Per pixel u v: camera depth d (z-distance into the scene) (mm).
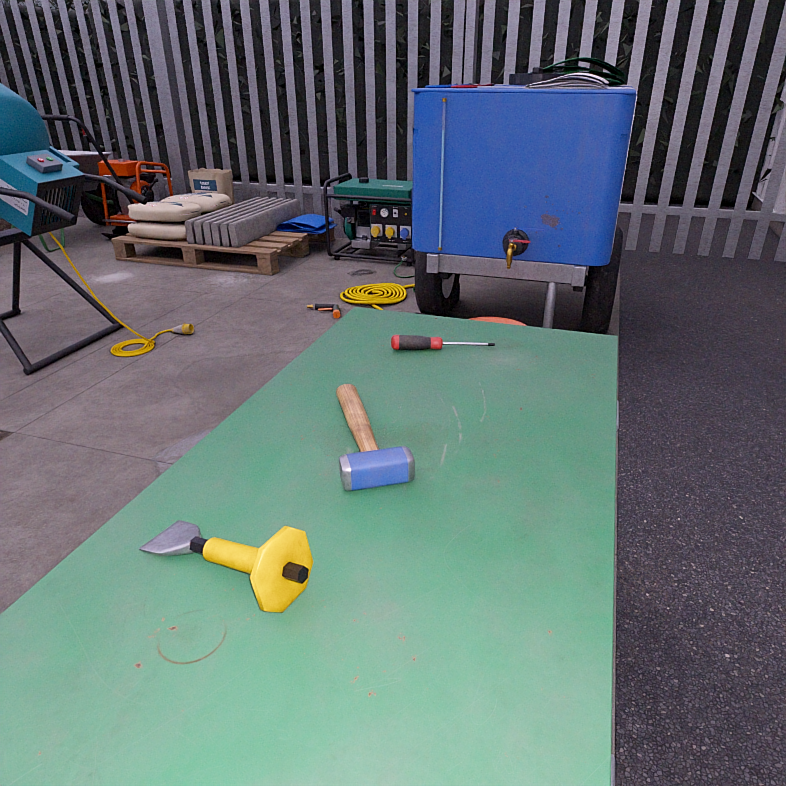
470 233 2475
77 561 700
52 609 637
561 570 688
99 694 550
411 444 923
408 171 4442
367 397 1057
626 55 5316
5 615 630
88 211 4919
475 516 772
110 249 4410
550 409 1020
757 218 3907
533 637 606
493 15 3845
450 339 1288
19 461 1996
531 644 599
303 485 830
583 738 514
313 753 503
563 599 650
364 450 856
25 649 593
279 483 834
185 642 601
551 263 2436
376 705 541
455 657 586
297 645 598
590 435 946
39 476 1922
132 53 6967
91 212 4937
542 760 498
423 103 2311
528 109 2209
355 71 5933
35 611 635
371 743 510
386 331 1328
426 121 2334
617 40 3707
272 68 4409
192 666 576
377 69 6019
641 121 5743
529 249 2432
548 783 482
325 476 849
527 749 506
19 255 2915
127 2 4515
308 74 4351
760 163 5605
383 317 1405
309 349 1241
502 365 1174
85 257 4217
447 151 2360
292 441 930
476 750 505
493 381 1112
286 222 4278
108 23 6895
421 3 5861
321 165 6879
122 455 2028
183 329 2945
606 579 676
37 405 2333
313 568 691
